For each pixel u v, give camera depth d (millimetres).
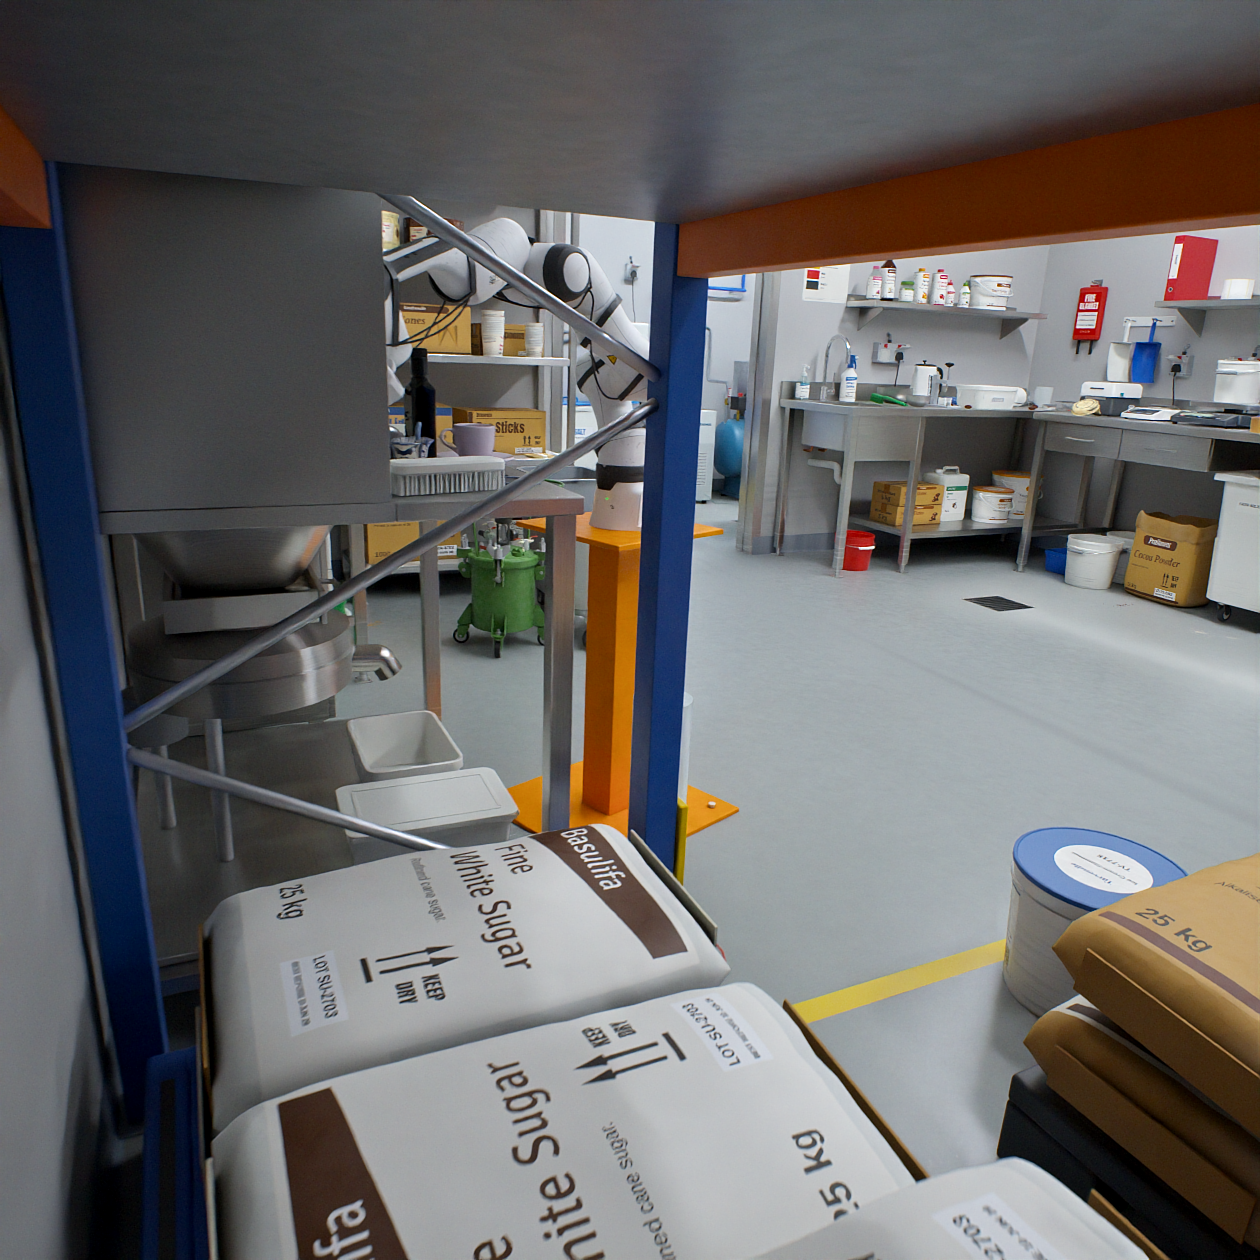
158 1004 1302
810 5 467
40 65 622
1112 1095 1146
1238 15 451
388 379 1384
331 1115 852
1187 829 2337
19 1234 766
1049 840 1729
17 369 1021
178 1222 1029
